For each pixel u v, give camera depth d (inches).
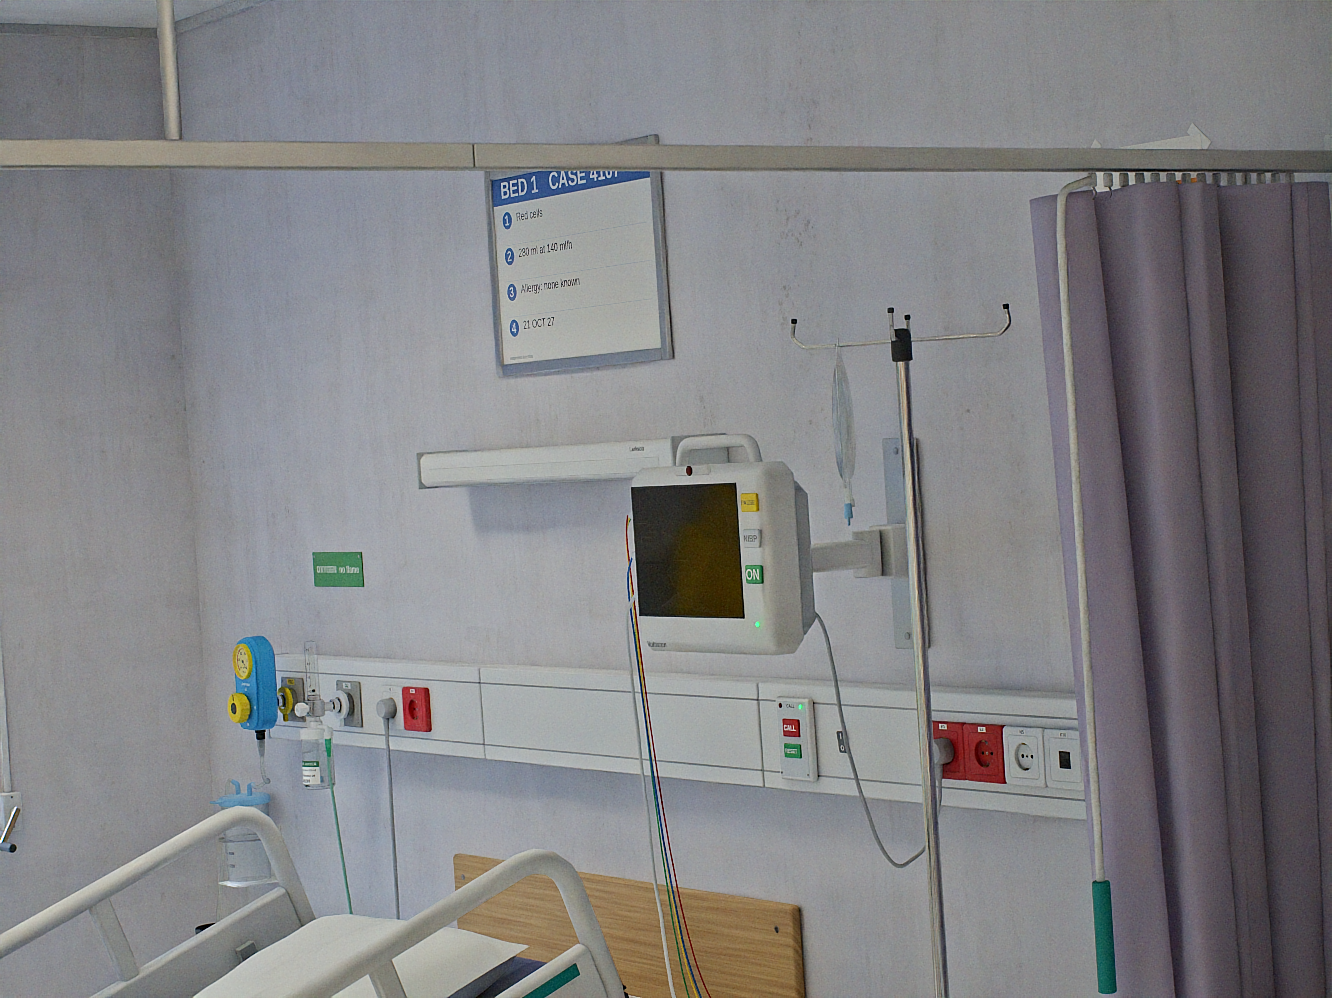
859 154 122.59
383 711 214.67
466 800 213.10
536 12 198.80
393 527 219.20
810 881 180.10
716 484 159.02
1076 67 156.39
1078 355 131.31
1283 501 133.97
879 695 169.75
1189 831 129.58
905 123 168.14
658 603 164.24
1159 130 151.68
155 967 197.44
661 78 187.44
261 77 231.66
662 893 191.80
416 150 109.71
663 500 163.19
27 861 237.09
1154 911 131.16
